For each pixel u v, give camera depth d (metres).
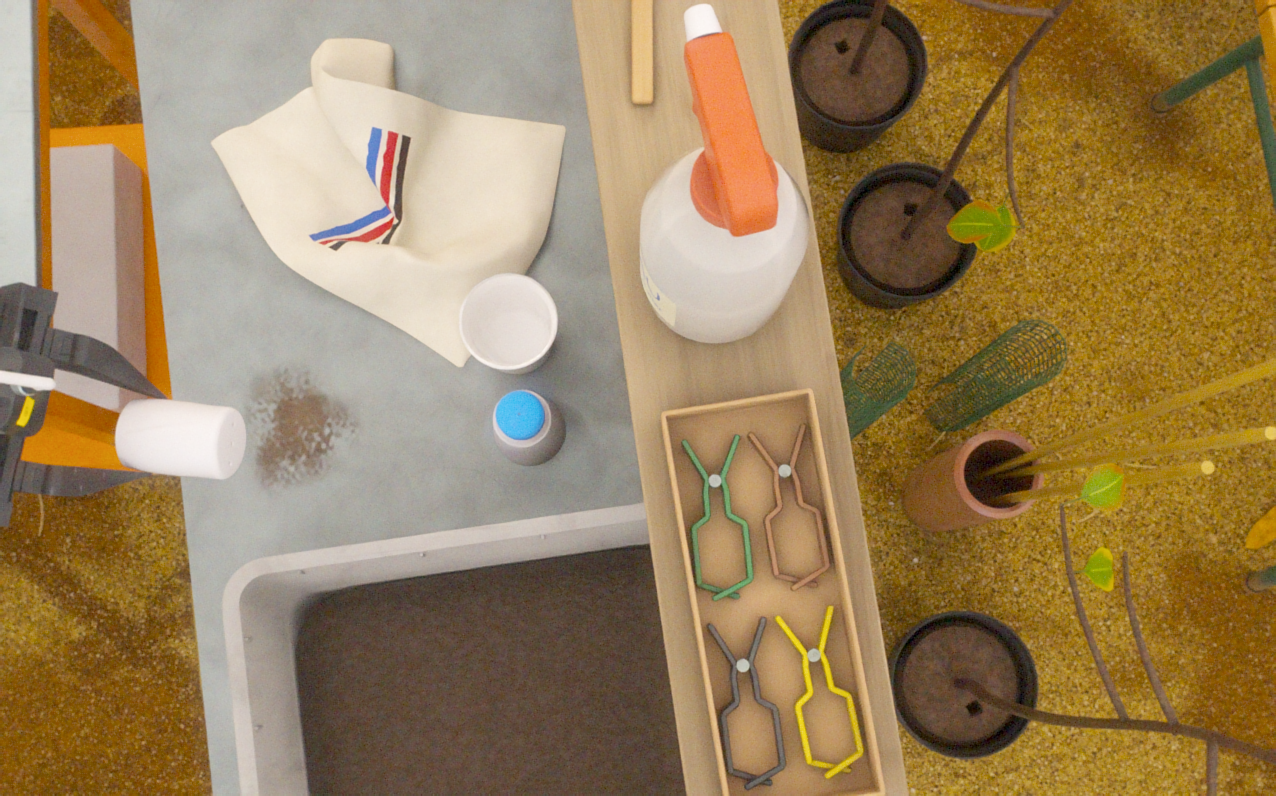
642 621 1.163
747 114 0.672
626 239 0.927
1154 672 1.089
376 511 1.224
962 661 1.857
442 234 1.253
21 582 2.015
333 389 1.237
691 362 0.916
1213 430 2.033
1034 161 2.084
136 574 2.015
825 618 0.880
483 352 1.204
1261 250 2.065
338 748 1.151
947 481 1.705
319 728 1.155
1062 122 2.091
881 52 1.962
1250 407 2.036
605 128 0.936
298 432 1.233
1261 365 1.182
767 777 0.867
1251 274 2.061
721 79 0.675
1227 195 2.076
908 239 1.928
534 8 1.280
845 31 1.966
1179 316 2.054
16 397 0.793
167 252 1.253
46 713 1.992
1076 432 2.033
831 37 1.965
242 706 1.075
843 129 1.929
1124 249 2.067
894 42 1.964
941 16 2.113
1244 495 2.021
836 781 0.880
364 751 1.151
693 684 0.890
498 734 1.147
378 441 1.231
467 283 1.221
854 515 0.903
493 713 1.149
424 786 1.147
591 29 0.945
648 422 0.911
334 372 1.239
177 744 1.985
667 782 1.147
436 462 1.229
